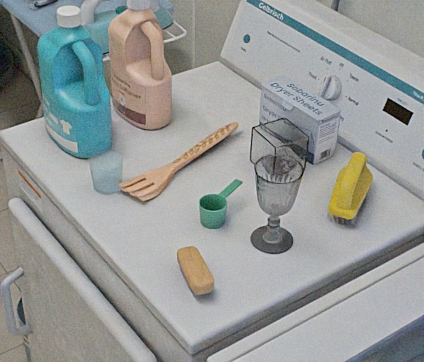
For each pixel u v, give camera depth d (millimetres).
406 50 1570
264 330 1211
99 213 1429
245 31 1820
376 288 1277
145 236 1382
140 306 1312
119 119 1675
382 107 1546
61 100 1502
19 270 1691
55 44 1471
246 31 1818
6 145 1612
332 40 1638
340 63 1620
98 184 1496
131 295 1329
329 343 1183
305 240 1384
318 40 1661
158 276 1304
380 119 1550
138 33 1561
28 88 3557
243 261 1338
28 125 1649
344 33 1622
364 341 1188
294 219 1428
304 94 1567
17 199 1625
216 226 1399
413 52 1709
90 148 1543
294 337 1191
